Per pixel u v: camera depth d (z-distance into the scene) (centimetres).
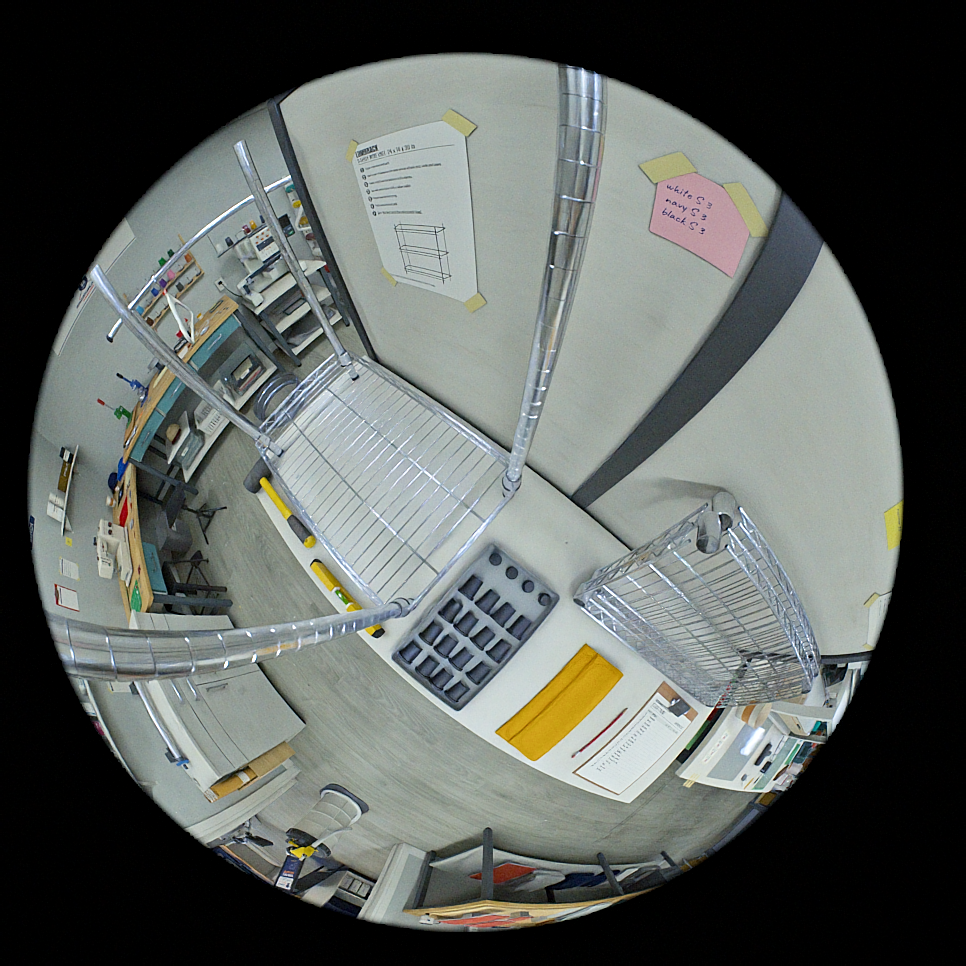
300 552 58.7
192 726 40.2
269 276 121.9
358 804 85.2
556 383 35.8
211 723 52.0
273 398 188.0
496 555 54.0
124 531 75.5
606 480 43.3
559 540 56.2
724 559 31.1
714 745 28.2
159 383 97.0
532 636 50.4
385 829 77.4
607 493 47.6
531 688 46.7
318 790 89.1
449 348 47.0
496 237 21.1
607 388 29.6
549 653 48.9
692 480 28.3
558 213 9.0
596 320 23.0
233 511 158.0
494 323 34.1
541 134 6.9
